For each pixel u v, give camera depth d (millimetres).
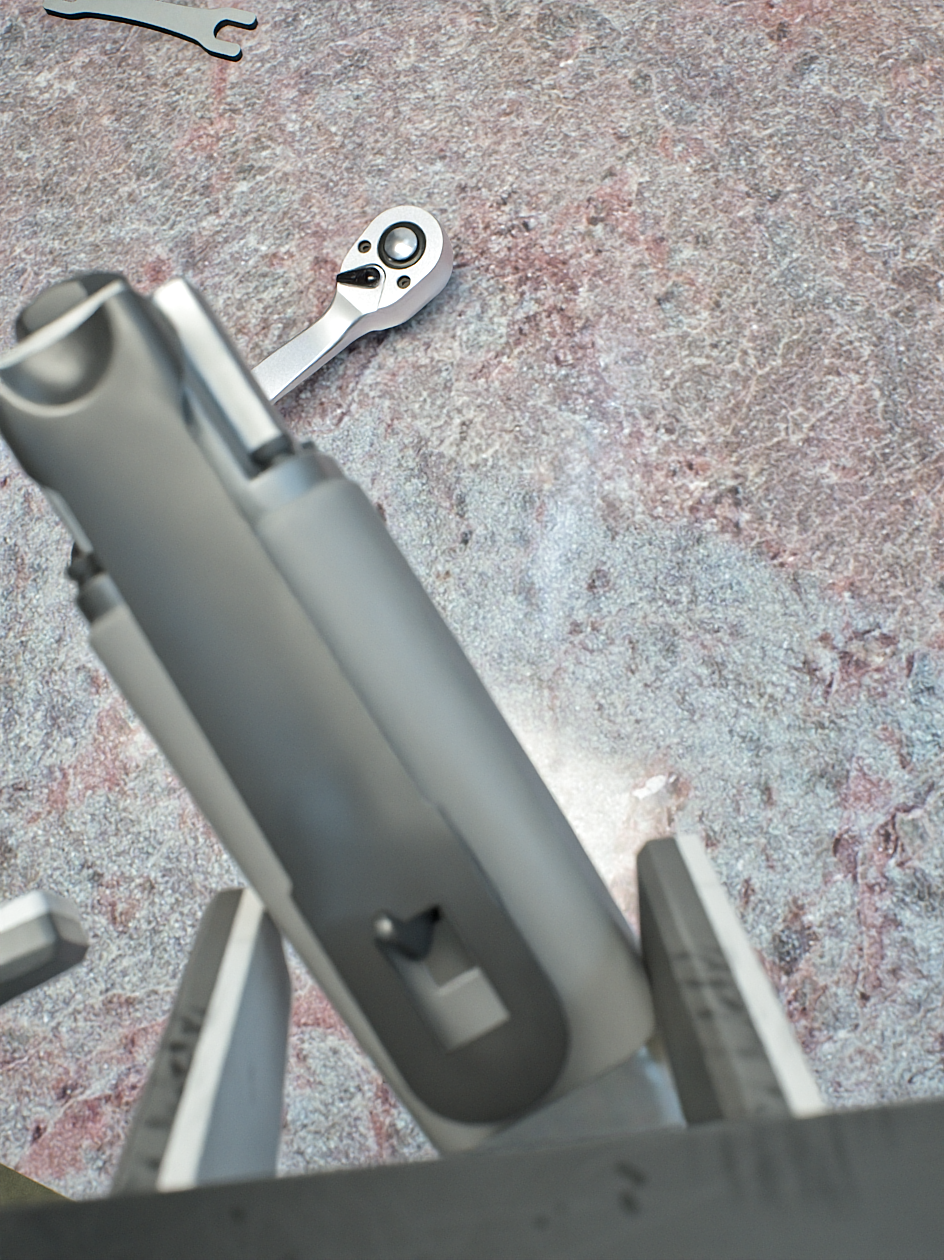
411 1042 129
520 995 128
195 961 135
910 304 541
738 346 543
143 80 616
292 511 133
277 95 605
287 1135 466
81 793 512
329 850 128
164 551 127
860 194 559
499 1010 142
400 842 128
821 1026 460
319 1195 86
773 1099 103
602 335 551
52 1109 477
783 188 564
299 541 133
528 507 530
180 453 127
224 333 149
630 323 551
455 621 519
